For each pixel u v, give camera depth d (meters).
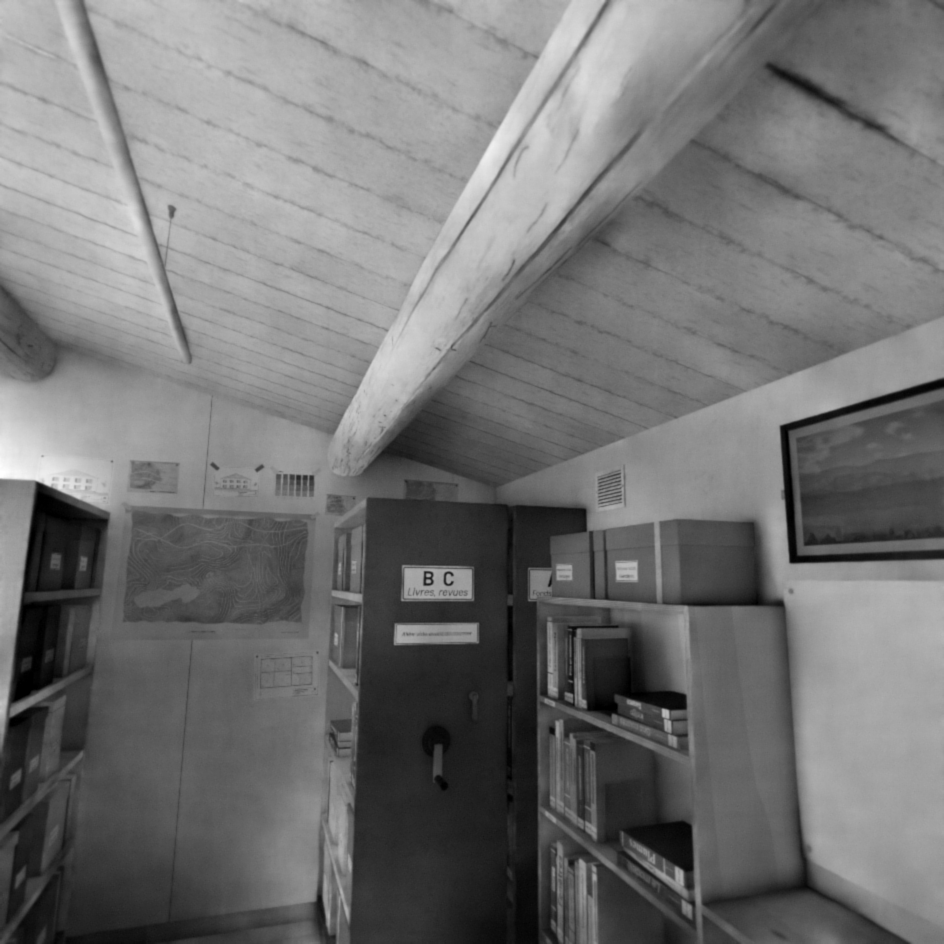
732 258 1.191
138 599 2.838
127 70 1.109
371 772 2.054
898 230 1.027
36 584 2.003
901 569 1.249
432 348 1.463
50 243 1.867
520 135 0.864
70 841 2.555
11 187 1.605
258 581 3.008
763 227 1.095
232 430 3.077
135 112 1.210
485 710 2.202
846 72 0.801
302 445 3.171
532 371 1.897
